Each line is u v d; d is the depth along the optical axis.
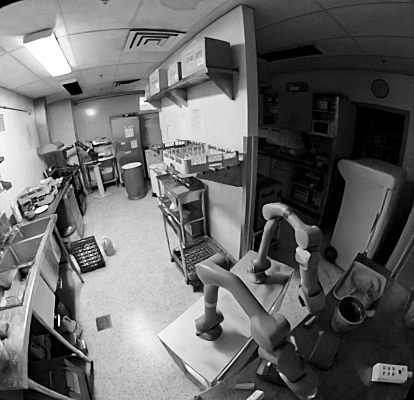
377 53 1.122
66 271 2.019
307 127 2.883
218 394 0.411
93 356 1.092
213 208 2.259
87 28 0.925
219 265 0.469
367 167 1.406
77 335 1.211
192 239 2.440
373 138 3.415
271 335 0.307
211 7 0.982
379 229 1.367
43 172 2.682
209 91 1.669
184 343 0.659
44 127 2.579
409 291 0.573
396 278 0.665
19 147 1.779
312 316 0.650
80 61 1.568
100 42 1.270
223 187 1.942
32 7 0.363
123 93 4.477
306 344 0.539
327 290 1.671
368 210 1.482
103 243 2.261
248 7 0.952
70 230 2.317
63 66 1.386
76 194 3.219
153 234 2.853
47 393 0.354
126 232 2.911
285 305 1.610
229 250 2.183
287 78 3.147
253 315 0.354
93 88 3.159
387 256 1.834
